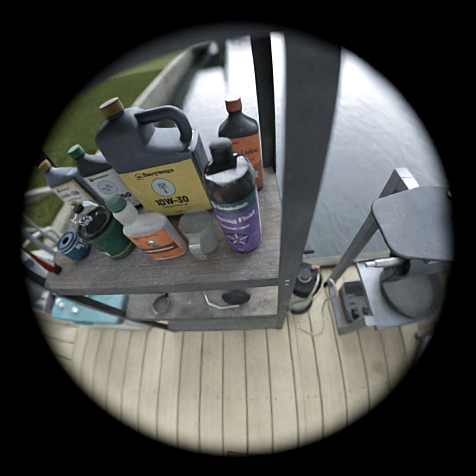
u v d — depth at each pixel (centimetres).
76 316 97.7
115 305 97.8
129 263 45.9
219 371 105.4
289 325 112.7
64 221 232.3
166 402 99.6
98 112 425.5
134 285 42.4
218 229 46.8
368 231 66.1
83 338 127.8
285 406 90.6
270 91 38.7
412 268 47.9
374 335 100.4
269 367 102.6
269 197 49.5
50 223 235.7
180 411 96.1
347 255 85.6
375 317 73.0
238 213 29.6
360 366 93.7
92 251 50.4
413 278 77.1
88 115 422.3
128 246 46.3
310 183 16.9
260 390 96.9
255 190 29.1
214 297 79.3
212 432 88.2
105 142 31.9
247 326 108.3
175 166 37.0
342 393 88.5
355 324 80.9
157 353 115.9
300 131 12.8
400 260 51.9
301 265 90.9
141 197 44.1
